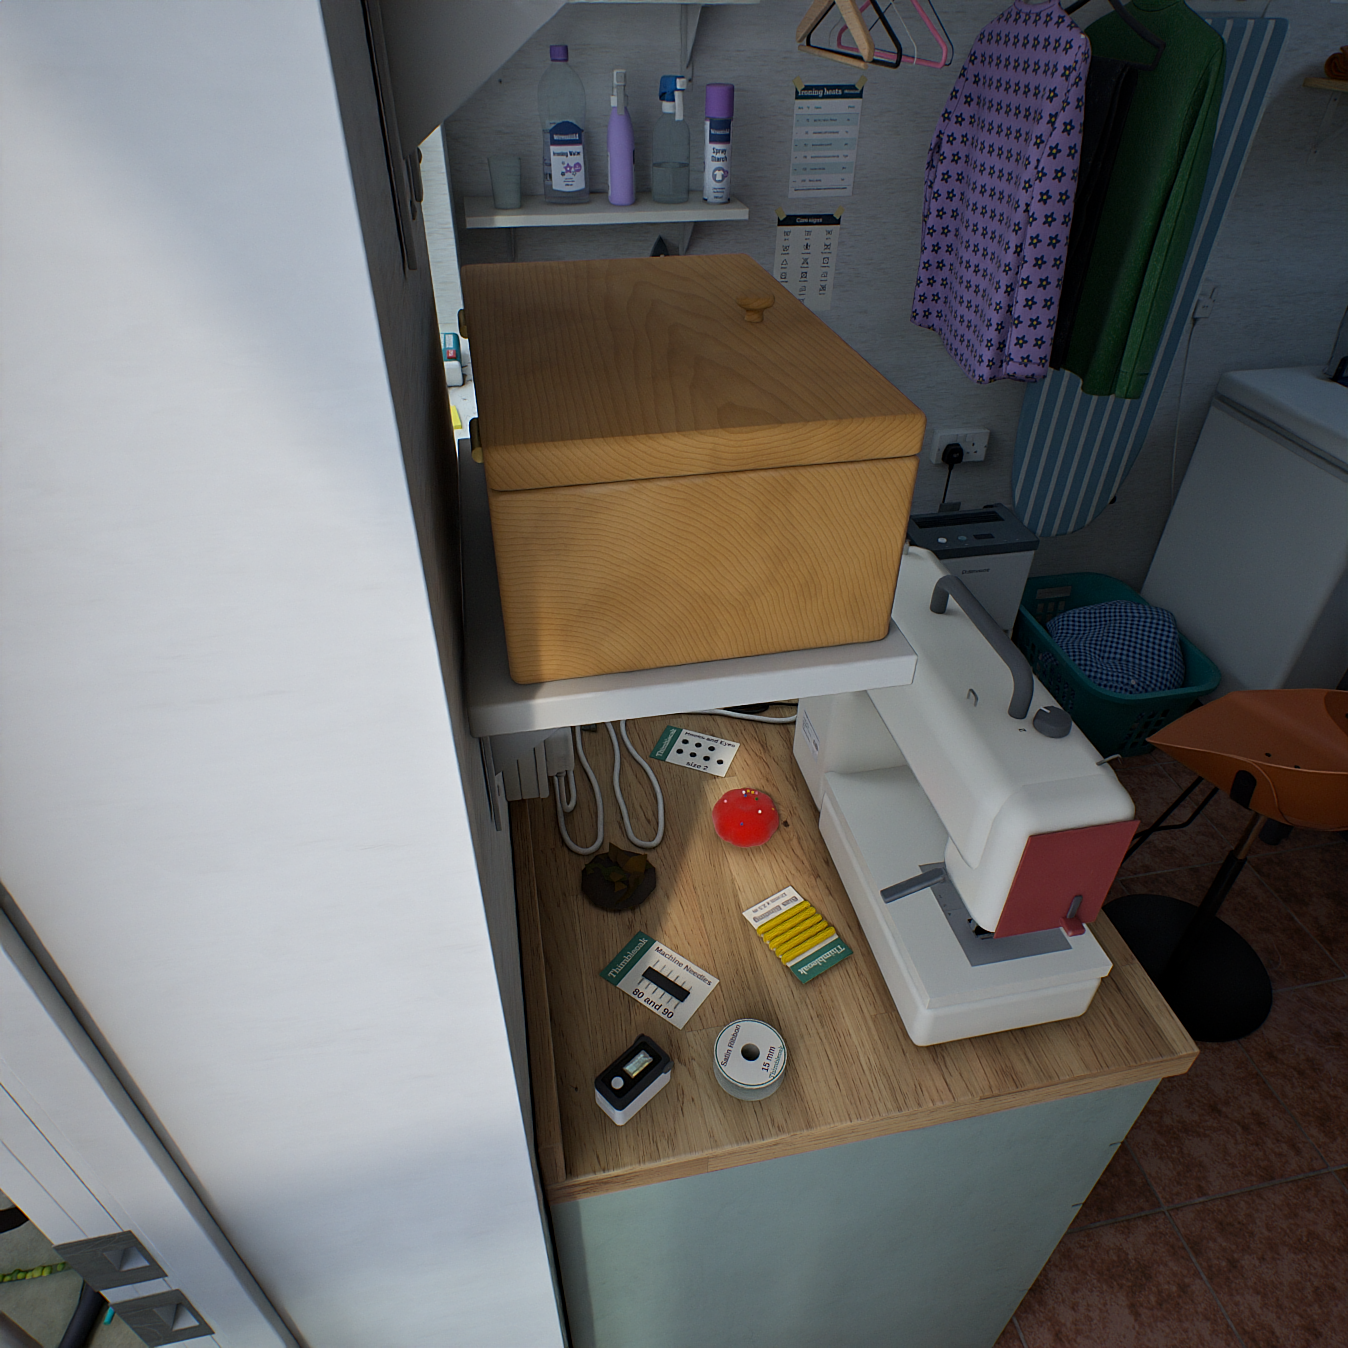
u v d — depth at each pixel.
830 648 0.485
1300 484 2.163
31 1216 0.508
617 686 0.457
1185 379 2.506
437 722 0.360
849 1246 0.931
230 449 0.281
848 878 0.915
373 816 0.383
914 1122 0.780
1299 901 2.067
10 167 0.229
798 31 1.721
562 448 0.386
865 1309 1.060
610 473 0.397
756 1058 0.796
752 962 0.877
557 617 0.435
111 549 0.293
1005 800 0.663
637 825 1.015
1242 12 1.982
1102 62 1.612
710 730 1.142
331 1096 0.498
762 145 1.949
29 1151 0.473
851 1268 0.970
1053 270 1.645
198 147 0.235
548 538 0.409
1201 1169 1.601
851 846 0.901
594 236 1.989
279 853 0.385
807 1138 0.757
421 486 0.360
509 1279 0.685
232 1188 0.533
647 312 0.531
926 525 2.412
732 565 0.439
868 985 0.859
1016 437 2.429
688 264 0.617
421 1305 0.681
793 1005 0.842
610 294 0.559
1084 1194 0.986
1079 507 2.594
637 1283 0.877
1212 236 2.181
